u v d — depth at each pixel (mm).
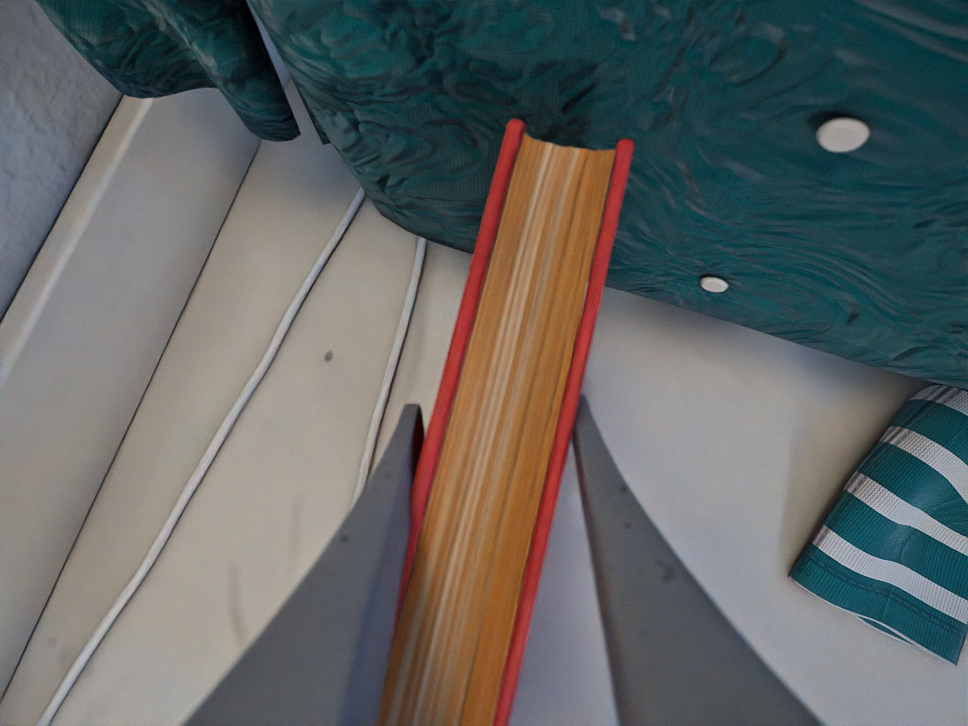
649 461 321
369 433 329
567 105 163
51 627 317
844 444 317
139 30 188
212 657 309
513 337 130
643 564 89
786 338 239
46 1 172
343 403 340
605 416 329
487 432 124
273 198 378
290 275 363
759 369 330
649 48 138
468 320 127
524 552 117
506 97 162
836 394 324
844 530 288
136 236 309
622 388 332
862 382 325
